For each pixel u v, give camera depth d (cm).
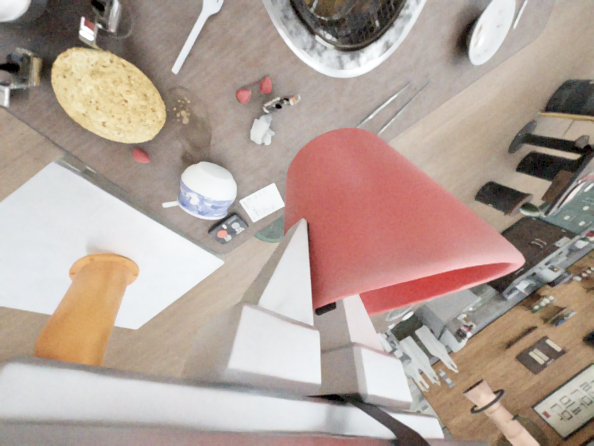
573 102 194.8
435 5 40.7
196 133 36.2
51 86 26.5
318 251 6.7
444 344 395.0
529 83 178.3
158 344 173.2
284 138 43.6
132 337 155.5
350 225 6.5
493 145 213.5
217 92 34.1
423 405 553.8
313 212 8.0
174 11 27.1
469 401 345.5
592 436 279.1
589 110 189.2
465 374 367.0
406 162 8.9
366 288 5.2
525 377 336.2
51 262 41.7
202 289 157.0
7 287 40.9
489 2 45.2
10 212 34.5
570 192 181.1
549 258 366.3
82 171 37.3
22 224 36.1
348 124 48.1
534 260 374.9
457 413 342.9
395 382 5.0
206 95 33.7
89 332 33.9
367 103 47.0
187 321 171.6
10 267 39.2
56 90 22.7
